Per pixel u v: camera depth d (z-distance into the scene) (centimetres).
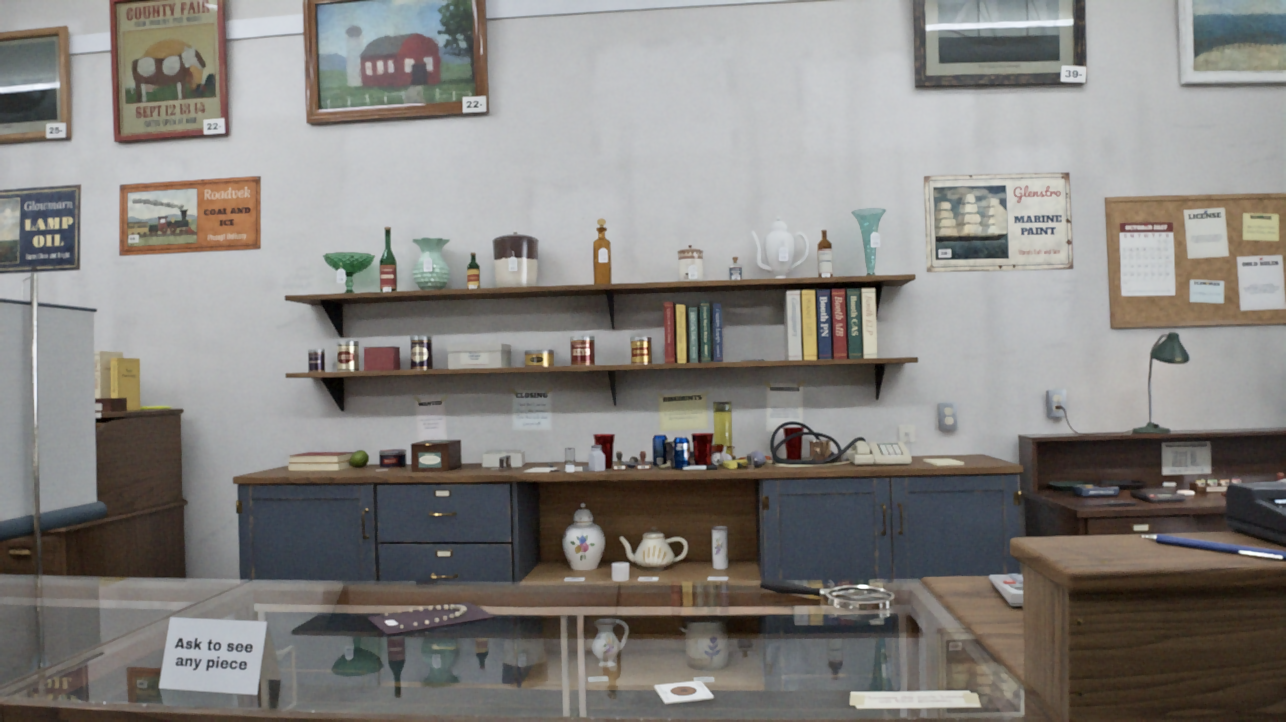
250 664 93.3
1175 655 77.9
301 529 338.6
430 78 382.8
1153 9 359.3
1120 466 353.1
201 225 393.0
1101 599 78.6
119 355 372.0
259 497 339.8
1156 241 355.9
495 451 362.8
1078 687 78.5
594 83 379.2
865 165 368.2
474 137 383.2
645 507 369.4
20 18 404.7
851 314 345.0
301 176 389.7
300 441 386.5
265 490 339.6
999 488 315.7
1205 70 355.1
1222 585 75.7
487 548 331.4
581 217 378.1
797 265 357.8
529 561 350.9
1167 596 78.1
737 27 374.4
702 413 371.4
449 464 347.0
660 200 375.4
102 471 330.8
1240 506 89.2
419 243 367.2
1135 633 78.2
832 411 366.9
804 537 321.9
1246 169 354.4
